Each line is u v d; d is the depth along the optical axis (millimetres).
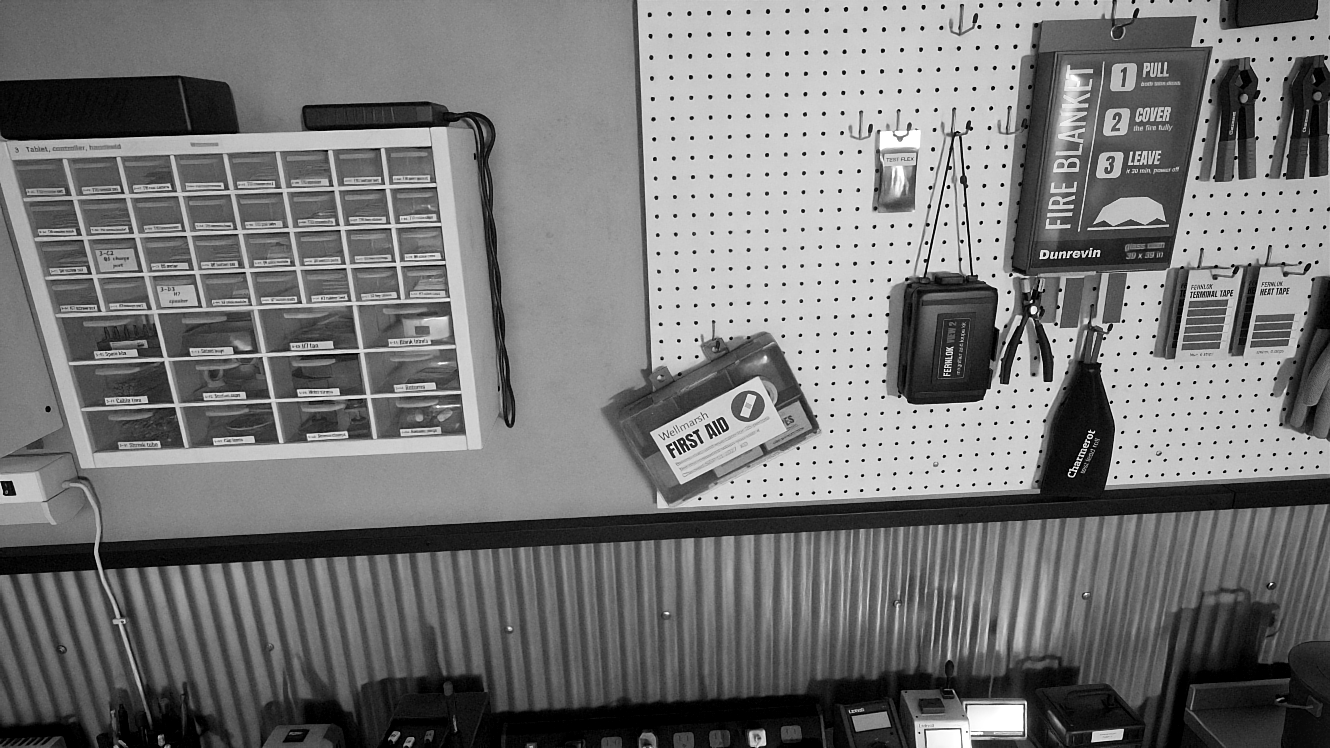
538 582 1208
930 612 1260
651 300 1083
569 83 1012
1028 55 1011
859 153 1057
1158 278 1110
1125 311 1123
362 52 988
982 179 1056
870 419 1153
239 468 1148
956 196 1061
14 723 1240
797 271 1081
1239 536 1247
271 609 1202
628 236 1075
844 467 1175
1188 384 1162
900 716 1250
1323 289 1128
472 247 974
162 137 849
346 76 996
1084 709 1197
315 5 970
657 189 1038
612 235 1073
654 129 1015
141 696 1218
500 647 1243
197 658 1219
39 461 1095
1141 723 1166
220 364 975
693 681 1280
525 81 1008
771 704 1304
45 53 971
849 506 1204
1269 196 1083
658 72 994
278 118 1007
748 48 991
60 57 973
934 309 1043
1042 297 1110
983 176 1055
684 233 1057
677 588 1226
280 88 996
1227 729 1235
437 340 956
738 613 1243
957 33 998
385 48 988
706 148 1026
